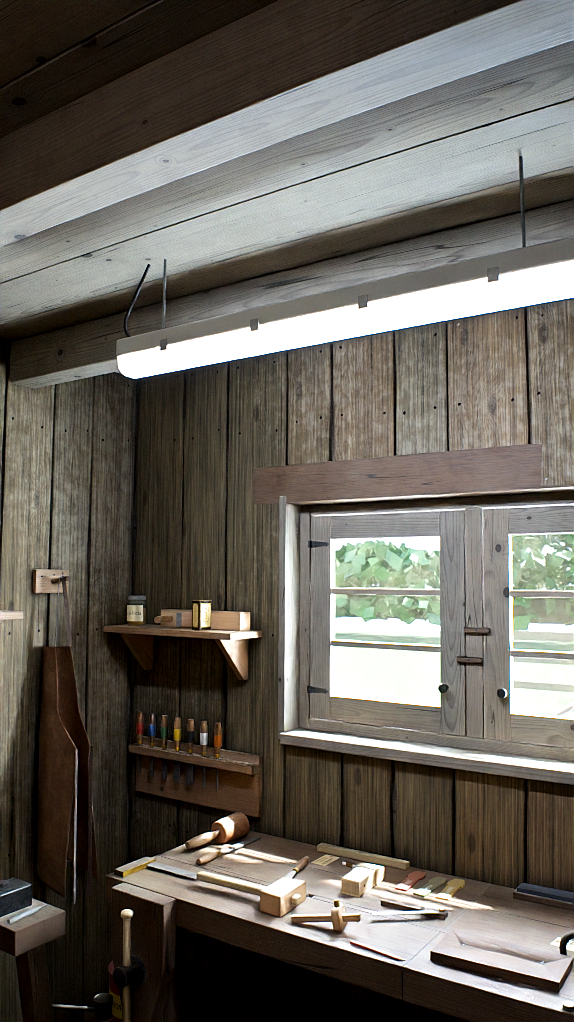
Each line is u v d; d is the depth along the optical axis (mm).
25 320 2711
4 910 2459
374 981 1943
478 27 1004
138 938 2314
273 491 3025
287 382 3038
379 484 2771
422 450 2689
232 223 1957
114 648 3314
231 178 1732
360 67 1092
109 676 3284
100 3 1182
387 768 2679
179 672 3235
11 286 2384
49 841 2822
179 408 3331
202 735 3063
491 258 1590
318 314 1821
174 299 2481
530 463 2474
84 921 3110
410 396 2729
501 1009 1759
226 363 3204
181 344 2057
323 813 2806
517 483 2493
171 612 3141
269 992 2751
